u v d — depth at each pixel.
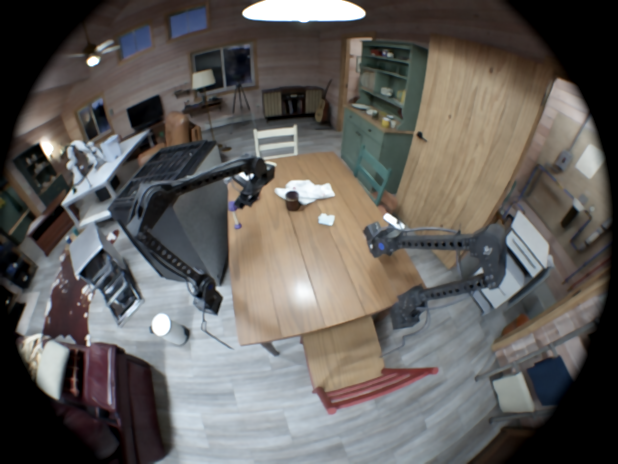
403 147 1.987
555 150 0.832
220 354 1.264
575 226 0.744
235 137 3.709
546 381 0.368
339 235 1.055
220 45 2.775
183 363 1.168
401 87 1.769
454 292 0.457
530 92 0.455
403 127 1.794
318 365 0.884
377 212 1.171
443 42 0.788
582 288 0.361
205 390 1.052
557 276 0.990
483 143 0.987
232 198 1.254
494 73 0.611
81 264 1.004
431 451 0.629
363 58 1.902
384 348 1.301
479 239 0.332
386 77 1.856
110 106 2.613
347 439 0.837
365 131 2.138
